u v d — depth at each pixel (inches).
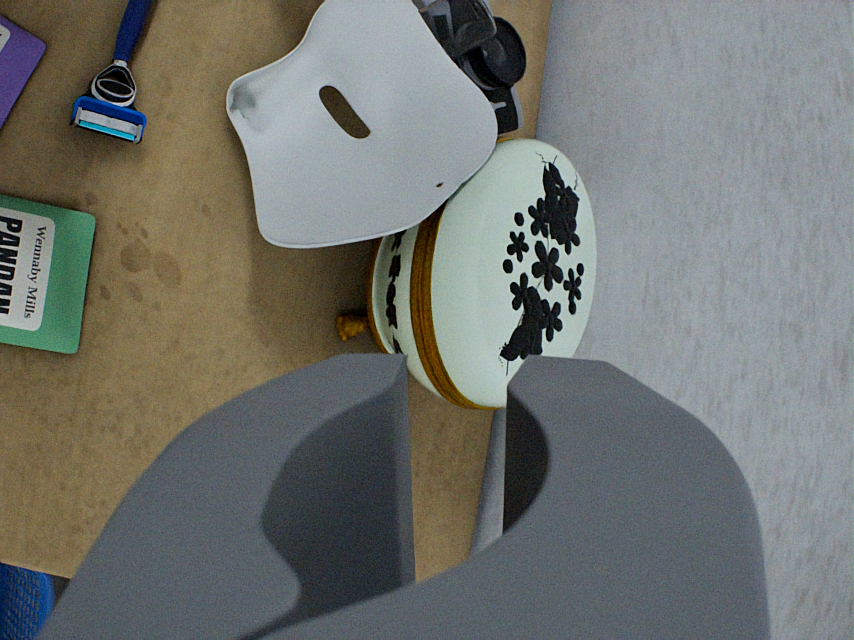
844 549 14.42
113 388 14.85
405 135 17.31
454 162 16.45
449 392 16.41
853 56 16.92
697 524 2.93
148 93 15.46
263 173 16.33
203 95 16.39
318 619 2.52
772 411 16.86
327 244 14.74
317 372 4.99
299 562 3.77
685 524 2.93
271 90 16.81
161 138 15.70
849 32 17.08
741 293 18.29
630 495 3.16
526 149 16.57
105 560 2.76
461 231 15.56
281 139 16.72
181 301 16.00
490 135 16.63
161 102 15.68
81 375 14.37
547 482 3.29
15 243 12.83
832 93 17.33
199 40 16.29
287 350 17.79
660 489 3.19
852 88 16.85
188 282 16.12
